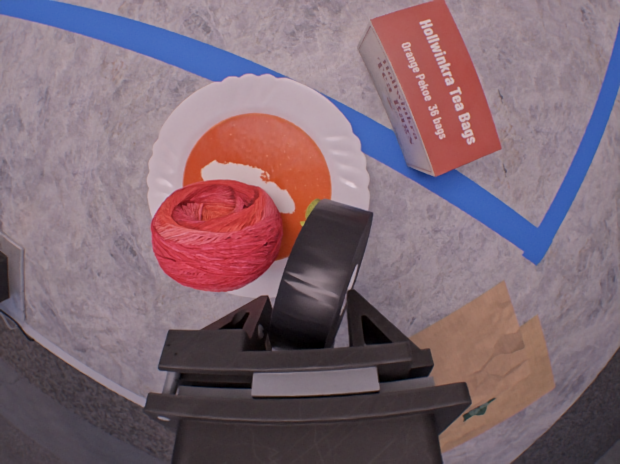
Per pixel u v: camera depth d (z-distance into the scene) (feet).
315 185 0.989
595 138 0.942
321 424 0.268
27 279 1.242
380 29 0.660
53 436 5.744
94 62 0.922
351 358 0.308
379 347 0.314
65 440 5.707
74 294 1.248
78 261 1.189
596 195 1.020
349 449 0.246
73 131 1.008
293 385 0.299
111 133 1.013
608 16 0.748
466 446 1.524
